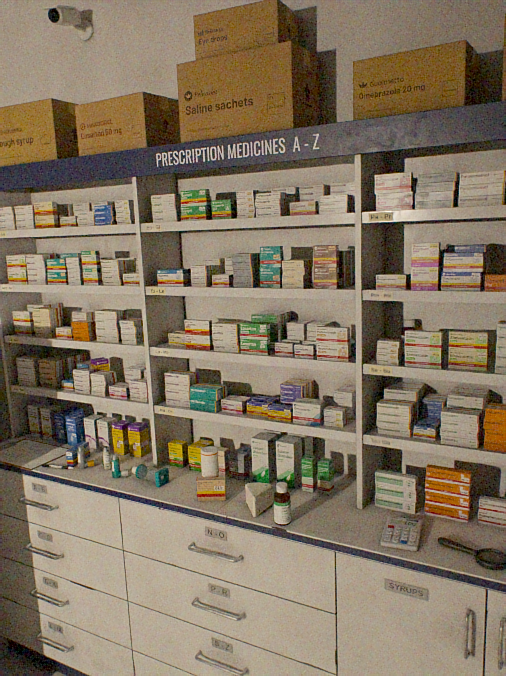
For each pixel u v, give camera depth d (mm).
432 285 1625
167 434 2257
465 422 1647
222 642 1929
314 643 1749
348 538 1659
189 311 2292
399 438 1746
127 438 2357
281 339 2005
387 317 1909
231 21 1766
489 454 1610
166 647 2066
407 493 1780
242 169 2067
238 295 1908
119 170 2029
